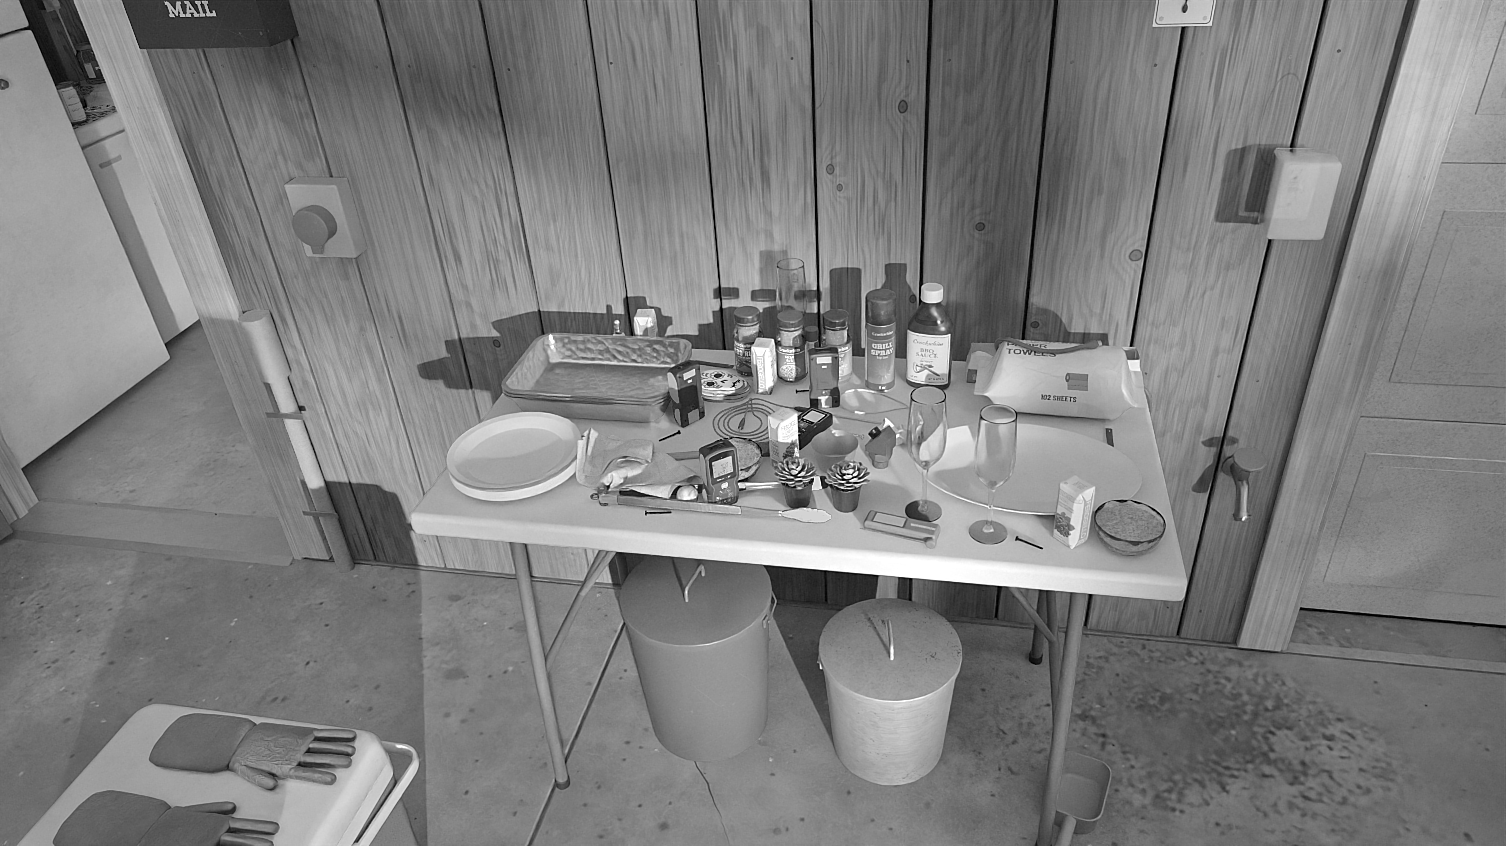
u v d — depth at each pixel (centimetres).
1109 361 172.8
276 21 189.6
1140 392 176.0
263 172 214.6
